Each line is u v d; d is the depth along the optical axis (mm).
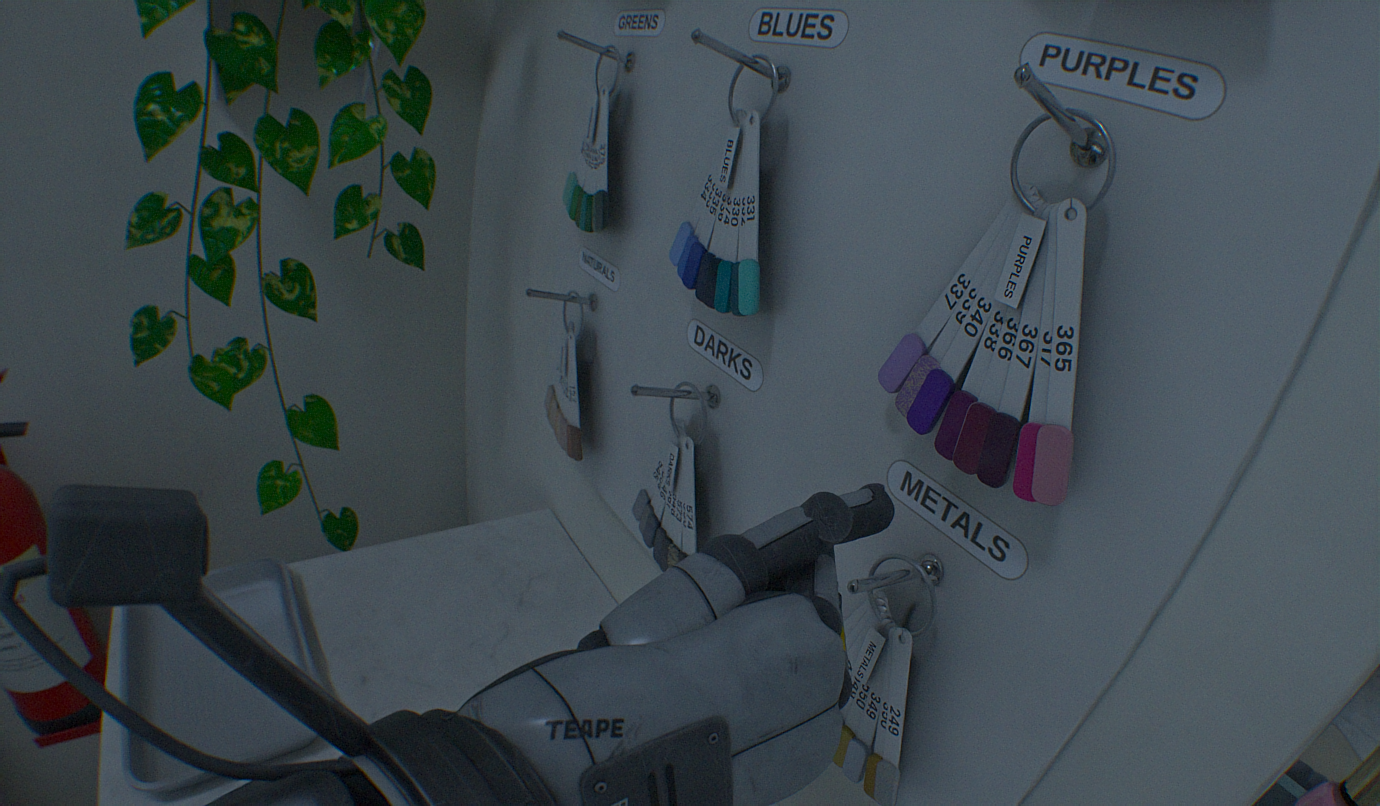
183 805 332
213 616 91
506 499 893
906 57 270
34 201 468
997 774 302
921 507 314
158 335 442
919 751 340
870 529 215
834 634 179
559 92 584
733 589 177
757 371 389
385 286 819
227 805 86
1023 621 280
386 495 977
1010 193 249
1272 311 184
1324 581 197
